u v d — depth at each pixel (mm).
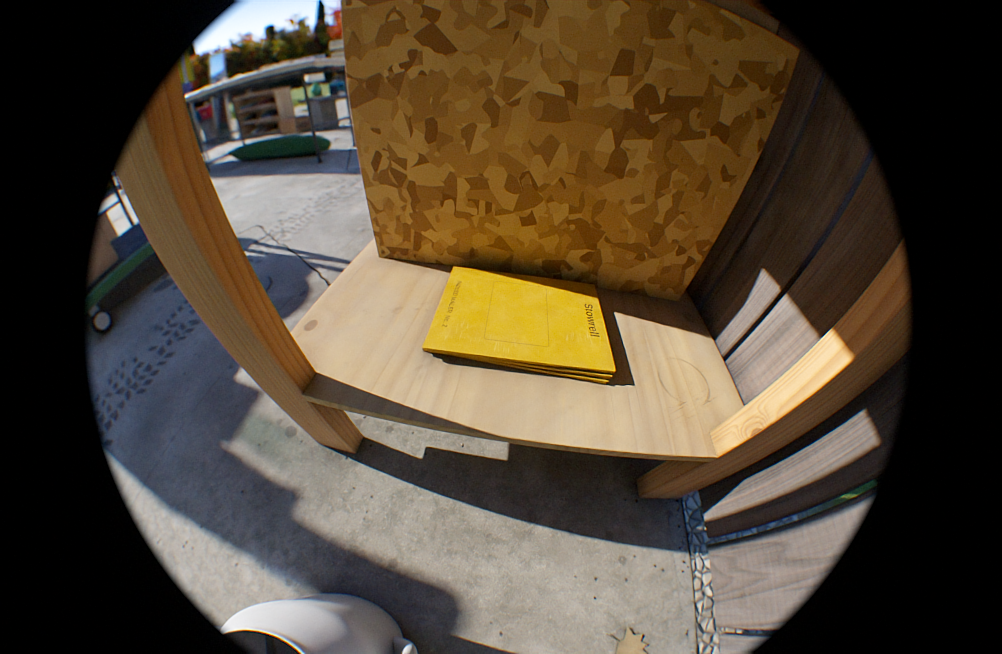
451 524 415
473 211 456
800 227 287
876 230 172
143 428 410
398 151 396
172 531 298
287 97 2955
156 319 641
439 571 362
